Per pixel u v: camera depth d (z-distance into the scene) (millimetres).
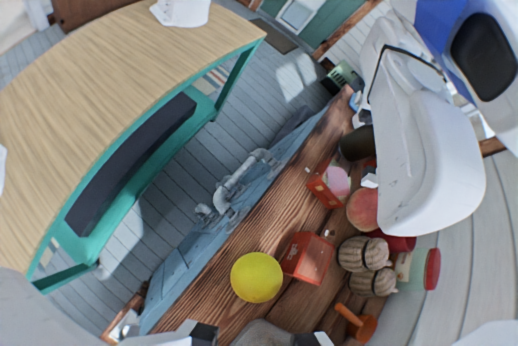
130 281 753
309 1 1362
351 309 297
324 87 1802
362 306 311
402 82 83
